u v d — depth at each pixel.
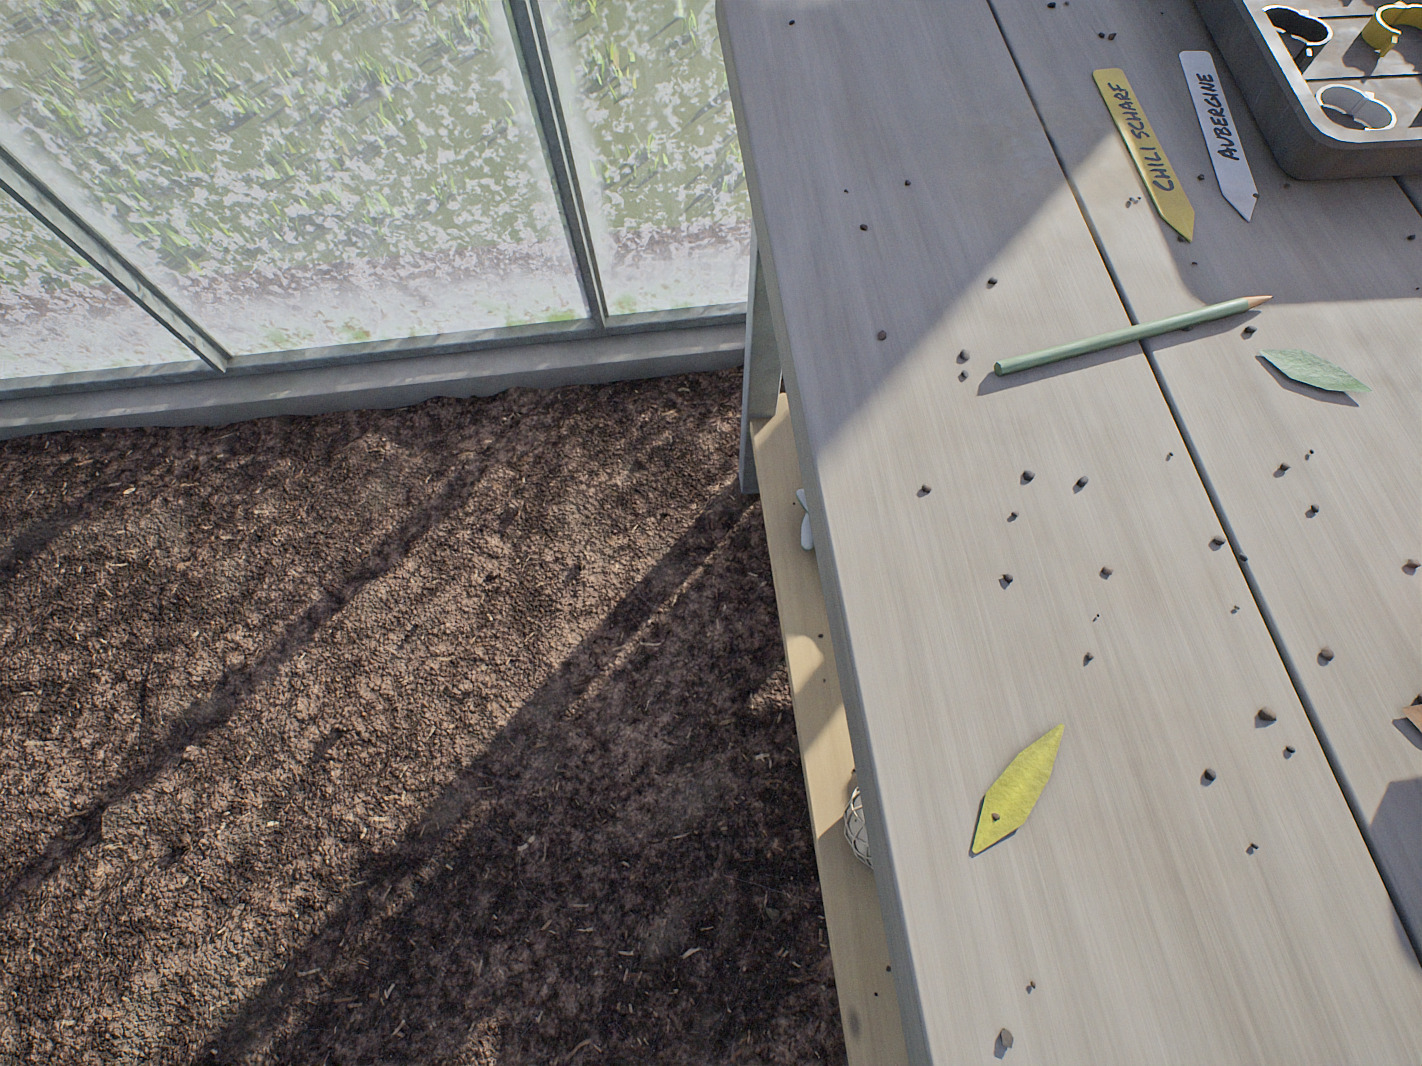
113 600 1.018
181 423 1.136
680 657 0.980
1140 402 0.310
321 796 0.912
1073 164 0.371
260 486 1.094
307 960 0.822
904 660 0.267
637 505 1.083
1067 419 0.307
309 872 0.869
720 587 1.013
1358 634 0.267
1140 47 0.407
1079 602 0.274
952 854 0.239
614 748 0.934
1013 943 0.228
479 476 1.093
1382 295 0.331
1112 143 0.376
